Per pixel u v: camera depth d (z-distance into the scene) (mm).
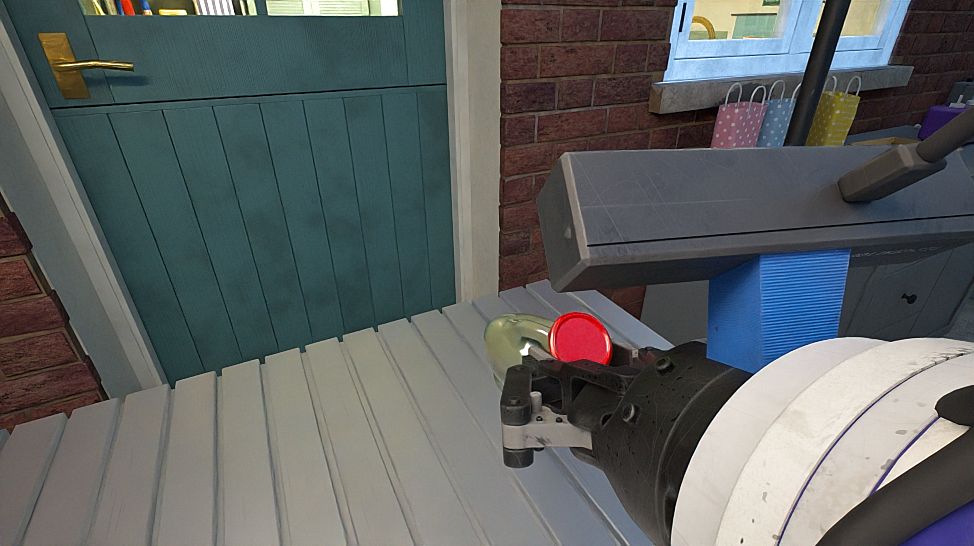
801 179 121
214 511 460
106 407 582
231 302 1210
